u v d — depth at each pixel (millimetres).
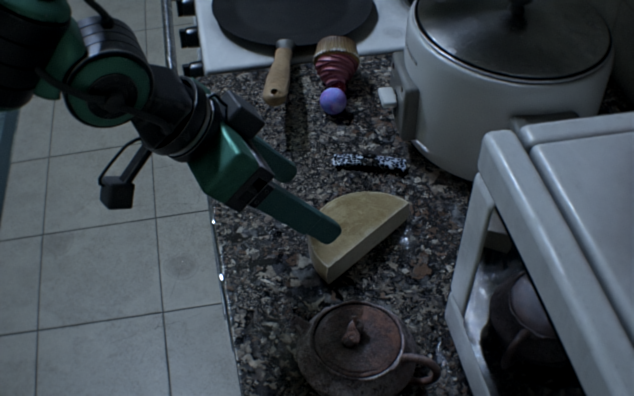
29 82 496
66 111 2373
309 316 767
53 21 475
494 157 552
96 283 1884
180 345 1759
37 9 463
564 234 492
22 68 482
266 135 963
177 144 593
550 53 785
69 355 1729
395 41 1111
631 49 1005
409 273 808
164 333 1786
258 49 1092
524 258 520
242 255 823
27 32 463
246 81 1044
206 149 613
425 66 823
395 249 831
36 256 1943
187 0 1264
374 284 797
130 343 1759
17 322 1791
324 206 838
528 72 768
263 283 796
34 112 2371
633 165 538
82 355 1731
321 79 1020
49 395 1650
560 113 791
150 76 545
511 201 529
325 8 1152
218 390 1676
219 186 601
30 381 1674
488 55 782
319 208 874
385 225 826
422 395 703
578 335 449
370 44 1104
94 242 1981
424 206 878
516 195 522
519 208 518
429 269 812
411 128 895
